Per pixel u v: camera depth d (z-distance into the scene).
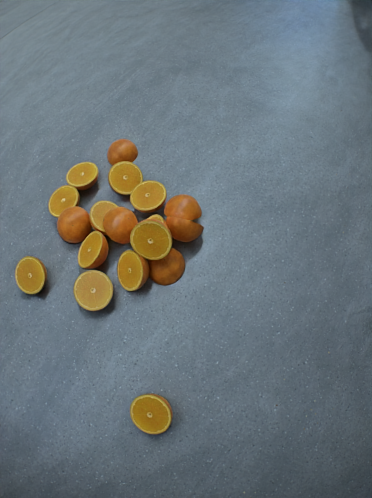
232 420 0.533
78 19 1.120
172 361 0.580
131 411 0.517
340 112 0.843
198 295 0.631
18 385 0.556
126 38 1.014
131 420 0.535
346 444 0.497
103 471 0.492
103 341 0.596
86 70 0.935
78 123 0.828
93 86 0.895
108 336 0.600
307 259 0.657
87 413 0.539
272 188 0.728
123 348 0.591
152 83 0.889
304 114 0.833
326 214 0.700
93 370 0.573
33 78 0.940
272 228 0.687
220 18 1.075
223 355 0.583
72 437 0.518
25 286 0.614
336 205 0.710
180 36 1.009
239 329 0.602
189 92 0.867
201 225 0.631
